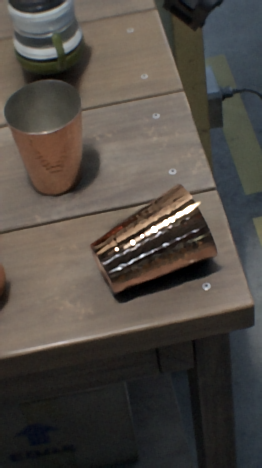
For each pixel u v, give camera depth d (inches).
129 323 42.99
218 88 72.63
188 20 25.22
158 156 48.59
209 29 107.03
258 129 97.57
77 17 55.44
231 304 43.12
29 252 45.76
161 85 51.54
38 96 46.72
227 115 99.01
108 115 50.56
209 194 46.89
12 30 55.28
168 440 64.56
